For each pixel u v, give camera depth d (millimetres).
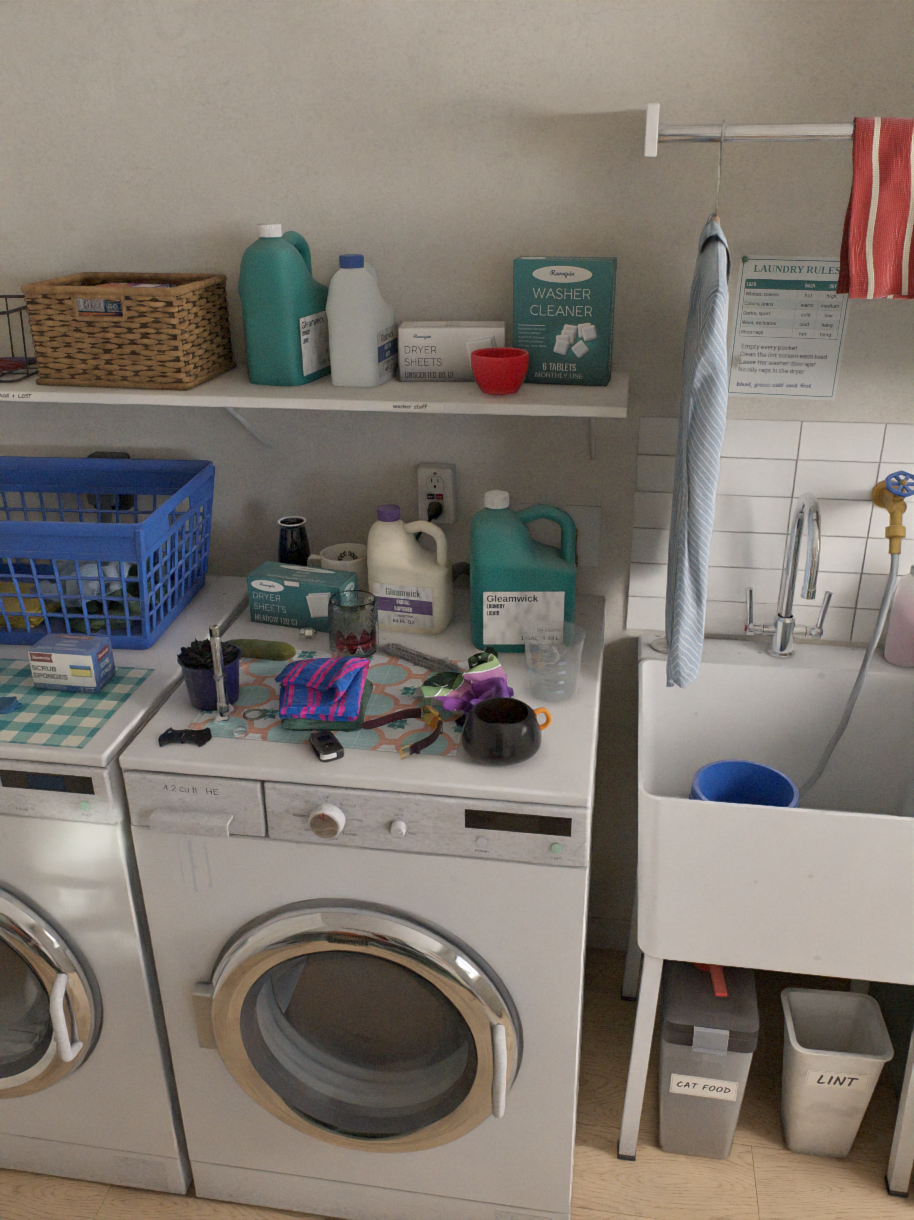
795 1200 1898
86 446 2169
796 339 1854
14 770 1533
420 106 1795
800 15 1651
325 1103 1704
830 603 2044
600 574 2104
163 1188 1904
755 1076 2151
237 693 1633
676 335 1886
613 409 1661
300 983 1969
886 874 1587
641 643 2089
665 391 1931
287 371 1811
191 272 1980
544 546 1797
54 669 1653
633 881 2411
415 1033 1963
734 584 2060
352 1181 1807
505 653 1786
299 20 1769
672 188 1785
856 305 1816
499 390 1728
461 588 2167
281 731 1552
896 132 1450
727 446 1948
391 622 1866
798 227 1779
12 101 1901
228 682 1601
